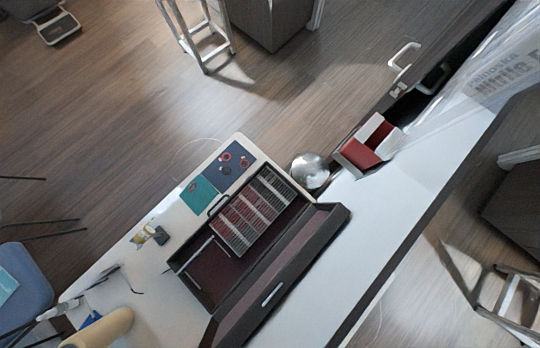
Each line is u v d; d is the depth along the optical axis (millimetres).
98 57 1836
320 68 1793
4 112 1701
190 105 1708
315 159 1182
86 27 1924
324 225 411
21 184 1546
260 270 597
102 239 1442
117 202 1507
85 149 1614
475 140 260
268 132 1642
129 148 1614
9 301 938
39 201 1512
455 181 88
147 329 615
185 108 1701
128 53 1845
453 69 757
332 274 305
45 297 960
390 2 1979
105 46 1867
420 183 294
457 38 407
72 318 623
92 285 632
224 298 587
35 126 1667
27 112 1700
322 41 1866
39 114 1695
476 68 235
